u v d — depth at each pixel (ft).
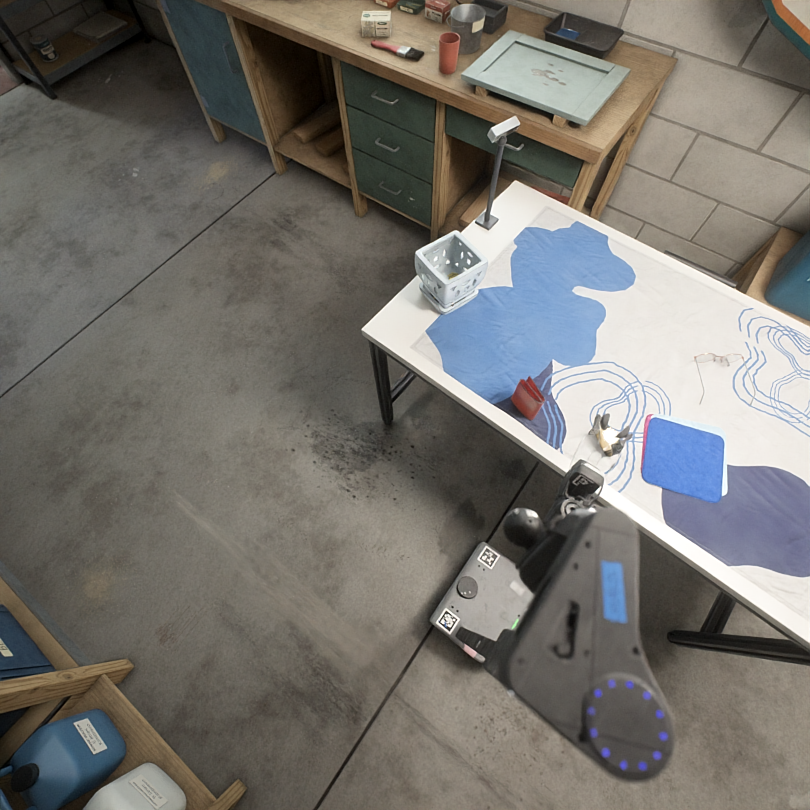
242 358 7.070
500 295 4.482
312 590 5.591
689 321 4.285
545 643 1.227
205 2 6.360
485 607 4.969
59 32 10.543
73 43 10.375
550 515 2.893
